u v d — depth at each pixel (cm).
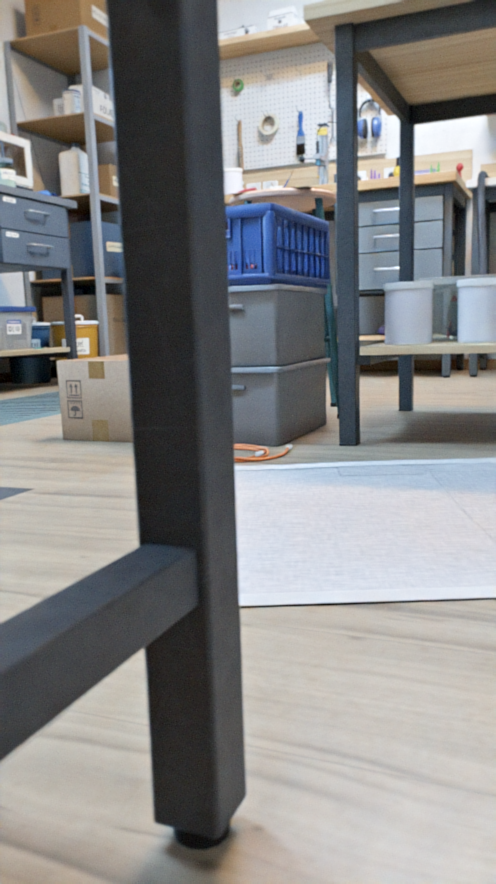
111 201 408.3
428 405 240.0
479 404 238.2
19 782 46.9
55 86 442.2
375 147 393.8
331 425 201.4
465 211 377.3
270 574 83.3
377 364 412.7
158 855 40.1
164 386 36.1
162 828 42.2
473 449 158.2
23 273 420.5
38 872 39.2
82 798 45.1
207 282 35.8
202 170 34.9
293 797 44.5
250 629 68.9
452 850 39.8
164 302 35.4
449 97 207.5
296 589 78.3
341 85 155.5
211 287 36.2
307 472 138.8
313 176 408.4
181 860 39.7
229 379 38.5
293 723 52.6
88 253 408.5
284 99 407.9
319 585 79.3
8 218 319.2
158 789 40.1
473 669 59.8
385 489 122.6
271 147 414.7
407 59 176.0
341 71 155.1
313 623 69.8
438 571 82.6
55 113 419.1
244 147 420.6
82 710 55.4
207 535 36.7
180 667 38.3
